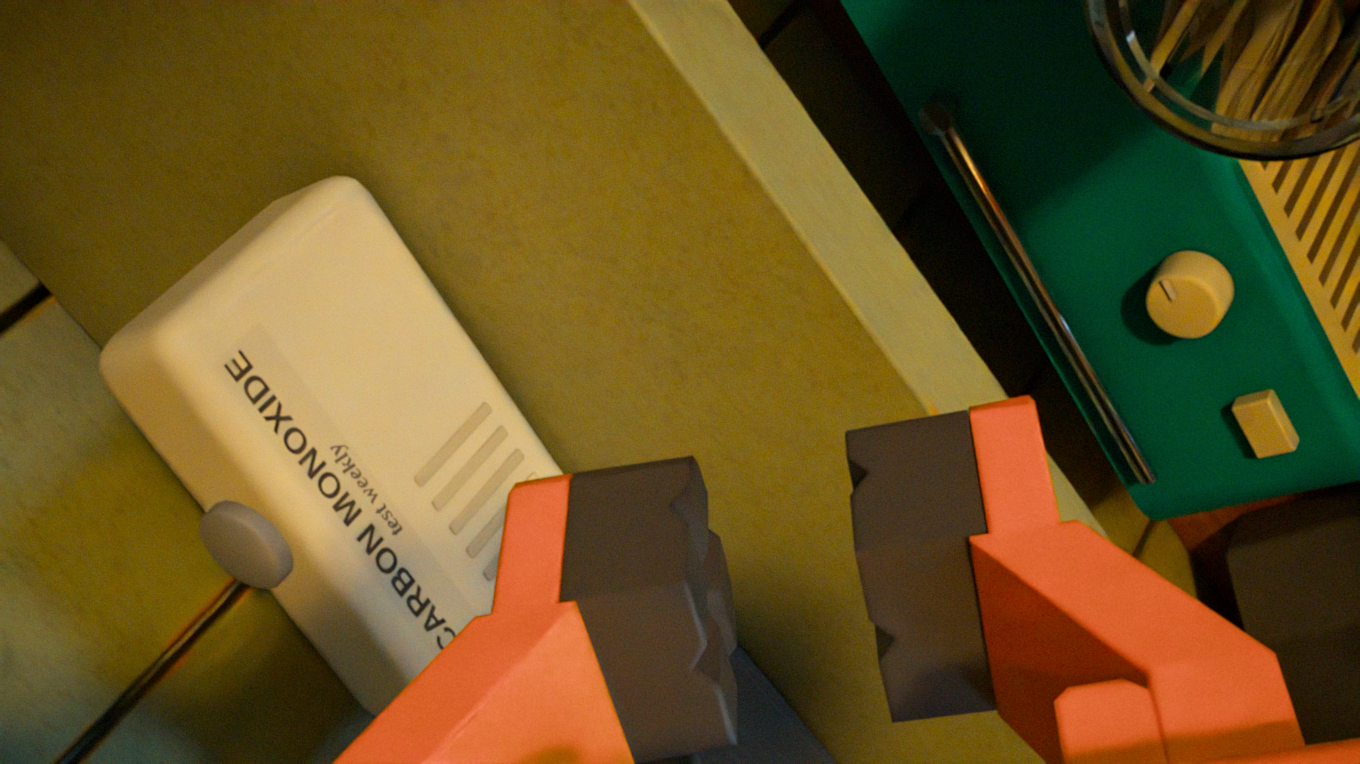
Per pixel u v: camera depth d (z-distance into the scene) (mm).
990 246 607
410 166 406
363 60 392
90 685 488
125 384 383
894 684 137
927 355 388
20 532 484
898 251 389
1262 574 802
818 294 377
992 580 126
